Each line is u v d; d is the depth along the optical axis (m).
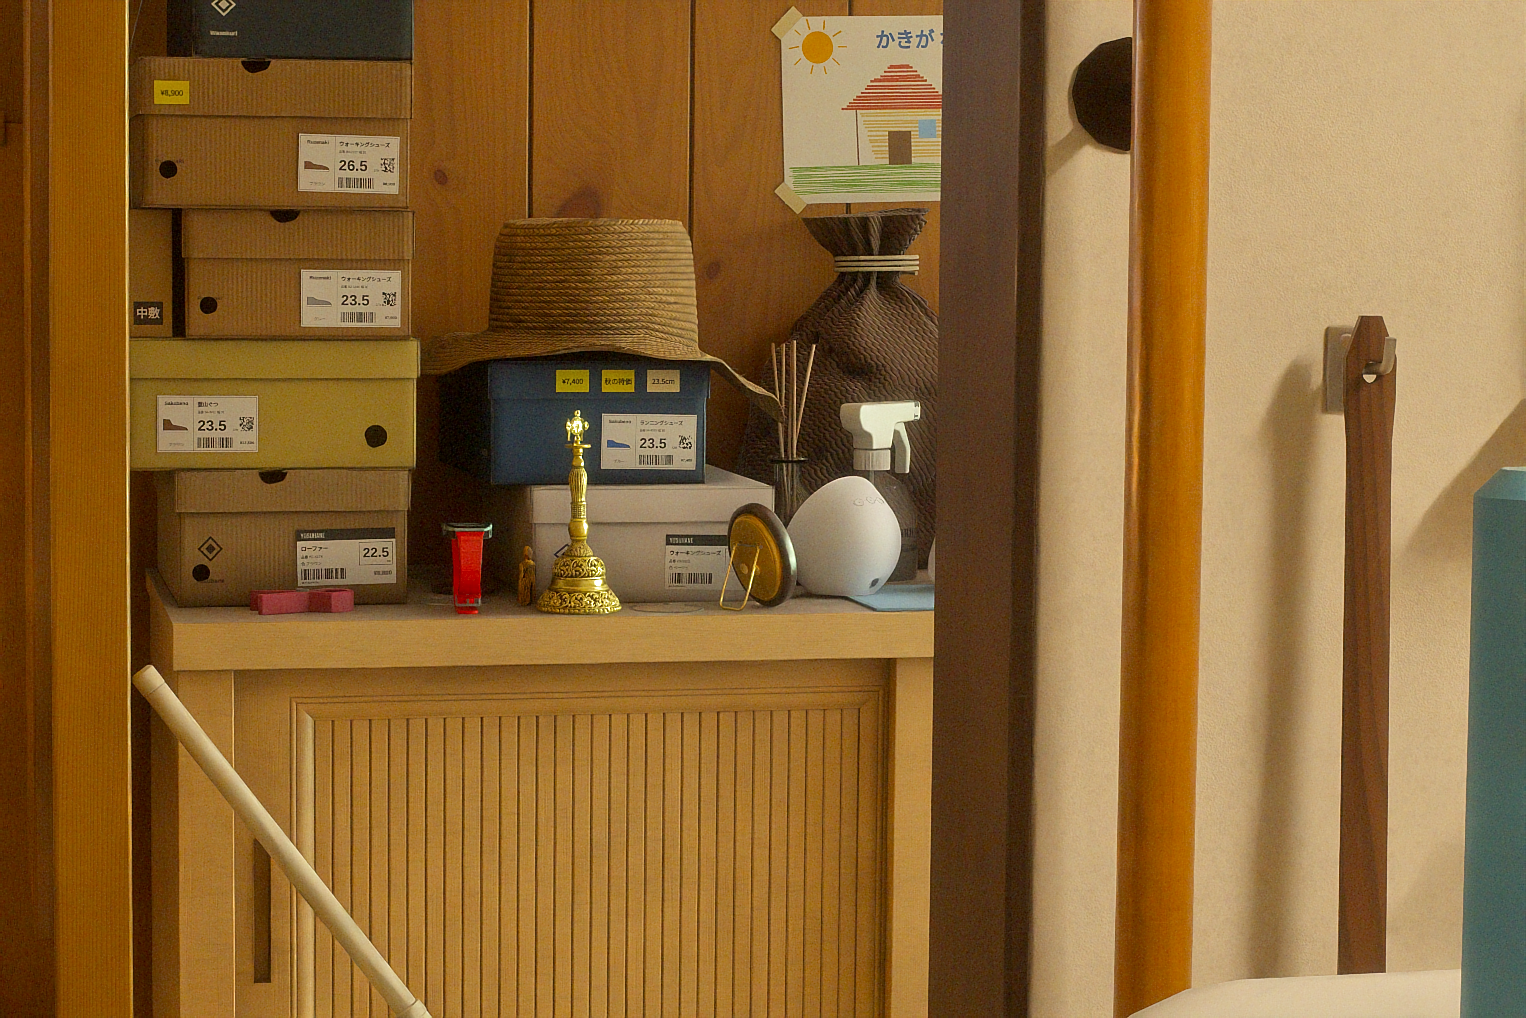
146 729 3.300
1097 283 1.522
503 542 3.176
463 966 2.964
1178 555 1.460
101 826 2.758
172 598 3.015
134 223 2.905
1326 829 1.570
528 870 2.970
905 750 3.004
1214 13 1.525
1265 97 1.534
